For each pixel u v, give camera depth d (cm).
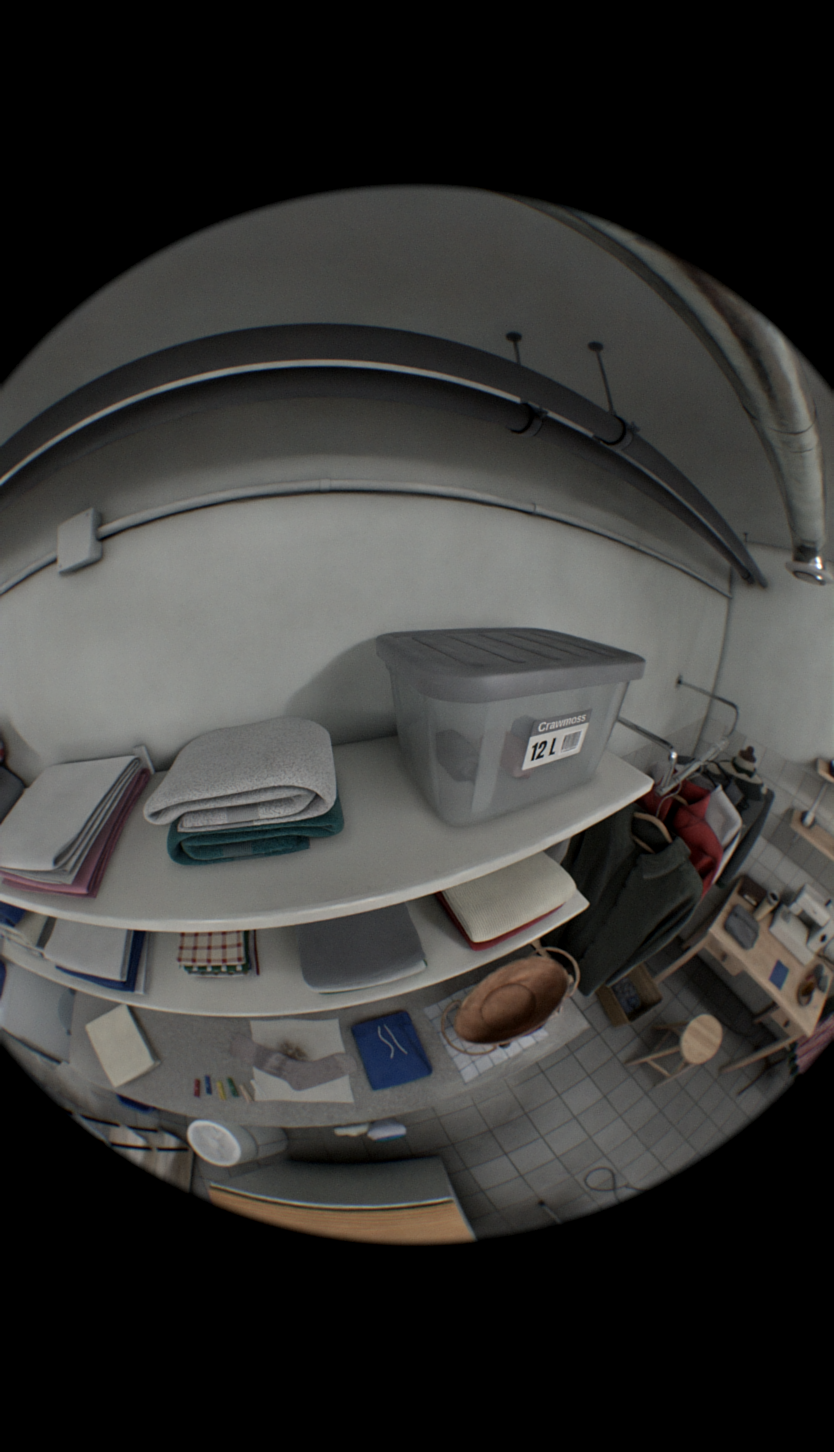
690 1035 42.7
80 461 16.6
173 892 23.0
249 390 18.0
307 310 14.7
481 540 49.5
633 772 43.3
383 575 46.7
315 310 15.2
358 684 52.5
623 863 68.9
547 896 48.9
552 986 67.2
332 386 21.2
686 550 71.3
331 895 26.4
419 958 42.4
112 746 38.8
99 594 29.5
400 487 39.6
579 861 82.1
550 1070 73.2
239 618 41.4
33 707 27.7
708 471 42.1
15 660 22.6
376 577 46.5
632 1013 89.7
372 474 39.2
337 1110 31.3
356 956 42.8
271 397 20.4
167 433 23.4
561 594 59.7
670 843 52.4
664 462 28.9
